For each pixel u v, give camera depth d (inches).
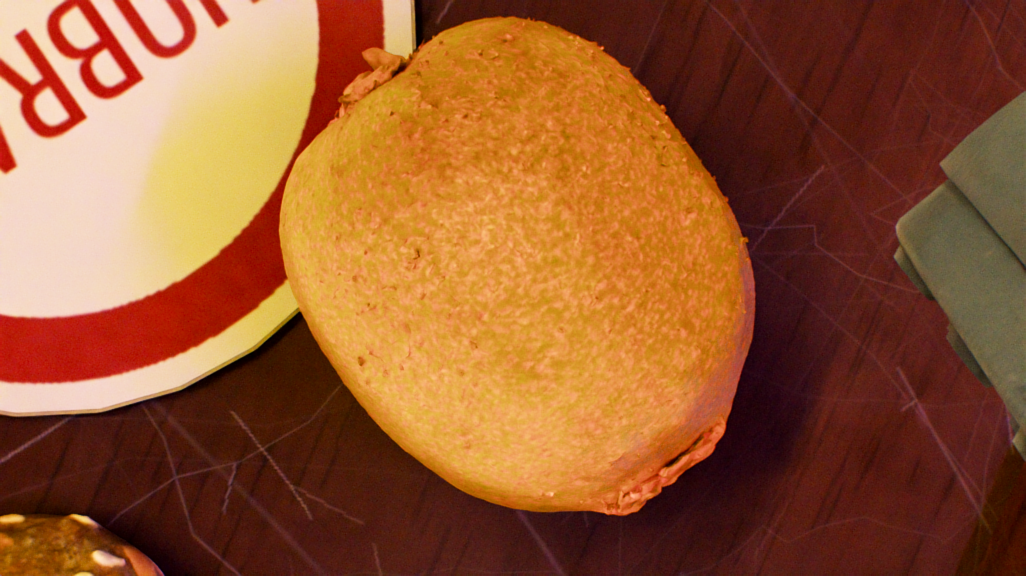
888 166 7.74
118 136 7.17
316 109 7.27
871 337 7.82
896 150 7.73
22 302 7.20
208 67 7.19
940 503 7.96
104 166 7.18
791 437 7.83
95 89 7.14
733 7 7.55
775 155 7.66
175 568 7.52
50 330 7.23
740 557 7.86
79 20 7.10
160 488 7.47
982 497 7.99
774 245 7.71
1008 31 7.74
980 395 7.93
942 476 7.95
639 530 7.78
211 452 7.48
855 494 7.90
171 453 7.46
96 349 7.27
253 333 7.35
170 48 7.16
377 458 7.58
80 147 7.16
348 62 7.27
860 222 7.75
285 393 7.49
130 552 7.12
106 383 7.29
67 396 7.28
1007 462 7.99
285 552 7.58
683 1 7.52
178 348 7.31
